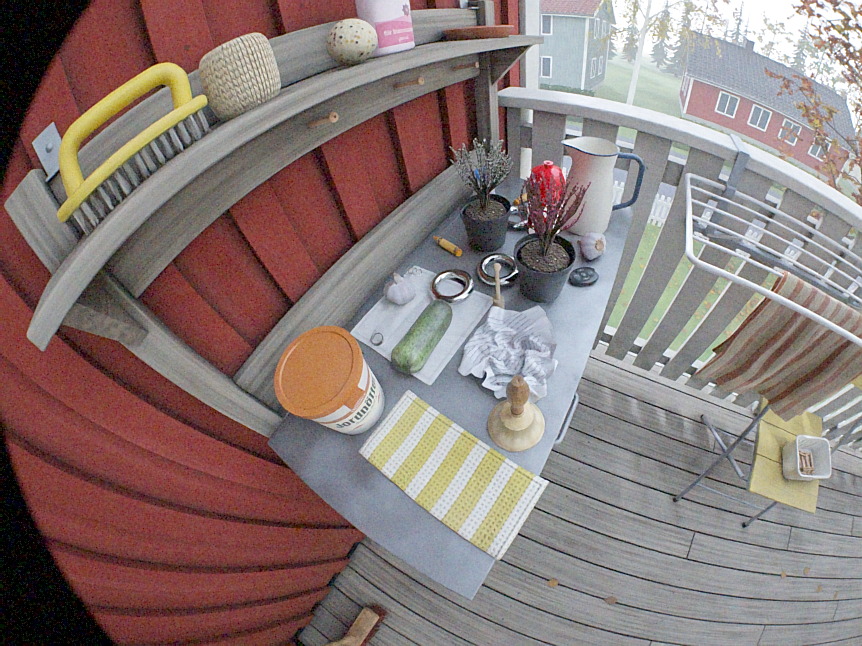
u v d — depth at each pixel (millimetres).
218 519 332
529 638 682
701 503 938
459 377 465
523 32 710
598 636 657
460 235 682
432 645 663
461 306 551
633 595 748
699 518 897
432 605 775
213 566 317
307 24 243
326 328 374
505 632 703
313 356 349
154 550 194
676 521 910
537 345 459
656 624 646
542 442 396
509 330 496
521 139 814
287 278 407
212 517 321
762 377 528
